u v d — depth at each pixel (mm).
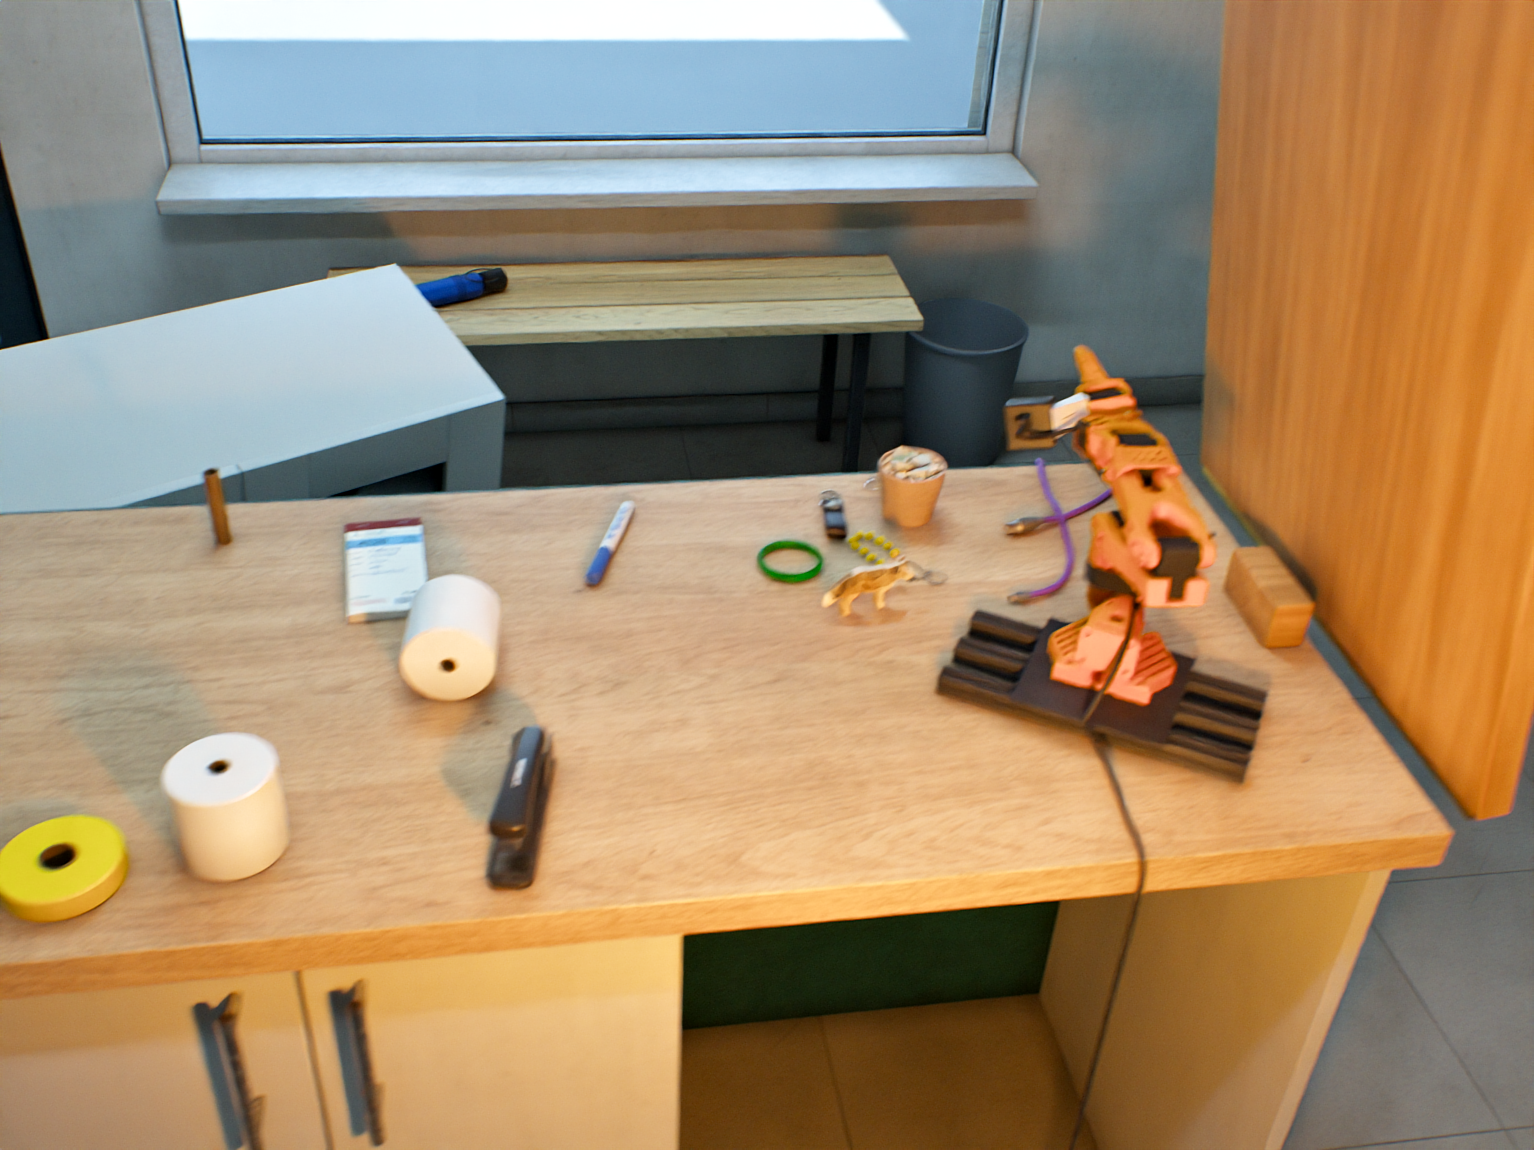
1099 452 1329
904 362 3439
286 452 1992
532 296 3103
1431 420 1198
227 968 1113
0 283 3210
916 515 1575
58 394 1997
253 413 2035
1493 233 1065
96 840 1145
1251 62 1388
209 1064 1213
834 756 1289
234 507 1564
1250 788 1279
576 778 1254
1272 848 1222
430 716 1310
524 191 3087
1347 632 1427
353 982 1186
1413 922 2405
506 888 1149
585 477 3393
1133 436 1317
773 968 2128
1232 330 1553
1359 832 1241
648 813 1224
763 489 1637
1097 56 3256
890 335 3564
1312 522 1454
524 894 1147
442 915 1127
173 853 1167
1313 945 1446
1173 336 3689
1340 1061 2180
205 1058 1208
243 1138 1272
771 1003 2171
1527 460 1079
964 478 1673
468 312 3029
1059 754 1304
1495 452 1117
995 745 1310
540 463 3434
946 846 1208
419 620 1301
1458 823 2595
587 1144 1352
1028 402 1351
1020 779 1276
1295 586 1439
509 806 1137
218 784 1117
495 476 2243
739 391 3586
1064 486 1668
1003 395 3389
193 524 1536
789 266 3281
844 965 2148
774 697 1350
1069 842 1217
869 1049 2160
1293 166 1346
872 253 3436
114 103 2996
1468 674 1220
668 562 1516
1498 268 1067
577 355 3465
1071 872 1200
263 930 1109
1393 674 1351
